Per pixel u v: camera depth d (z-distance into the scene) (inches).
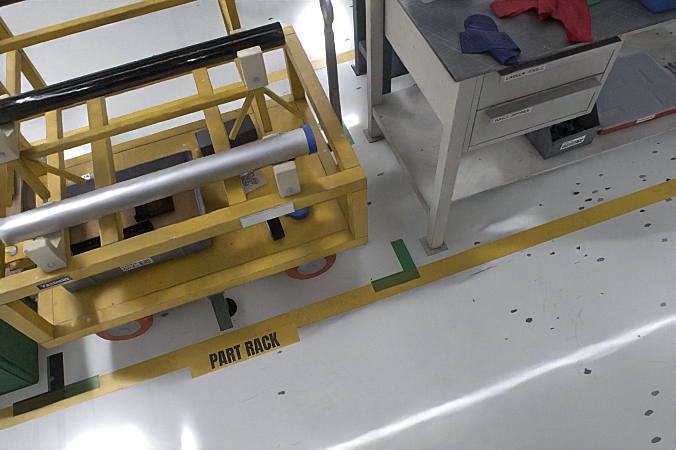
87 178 75.26
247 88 53.50
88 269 54.65
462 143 59.78
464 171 77.39
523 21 52.81
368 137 92.62
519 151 78.74
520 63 50.00
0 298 53.62
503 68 49.78
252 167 57.15
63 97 51.79
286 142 56.93
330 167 74.82
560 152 77.41
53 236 55.66
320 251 67.52
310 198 57.61
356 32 94.62
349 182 57.77
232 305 76.20
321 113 63.79
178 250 66.73
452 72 49.40
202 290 65.61
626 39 90.81
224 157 56.19
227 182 58.93
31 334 60.81
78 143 53.99
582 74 57.14
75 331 63.60
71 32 52.34
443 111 62.86
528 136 79.48
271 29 54.27
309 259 68.21
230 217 56.28
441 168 63.82
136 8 52.67
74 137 53.78
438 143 80.67
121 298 65.68
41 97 51.33
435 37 52.33
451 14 54.17
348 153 60.02
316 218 70.25
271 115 81.35
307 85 66.67
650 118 79.59
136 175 72.66
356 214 63.29
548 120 62.15
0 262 56.42
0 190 61.61
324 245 67.83
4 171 64.19
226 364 72.02
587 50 52.20
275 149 56.78
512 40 50.58
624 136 78.96
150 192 55.24
